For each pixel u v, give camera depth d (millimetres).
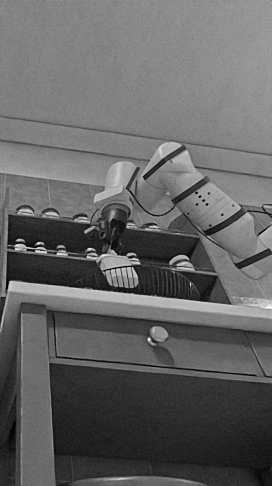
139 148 2276
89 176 2072
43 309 638
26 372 553
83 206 1873
